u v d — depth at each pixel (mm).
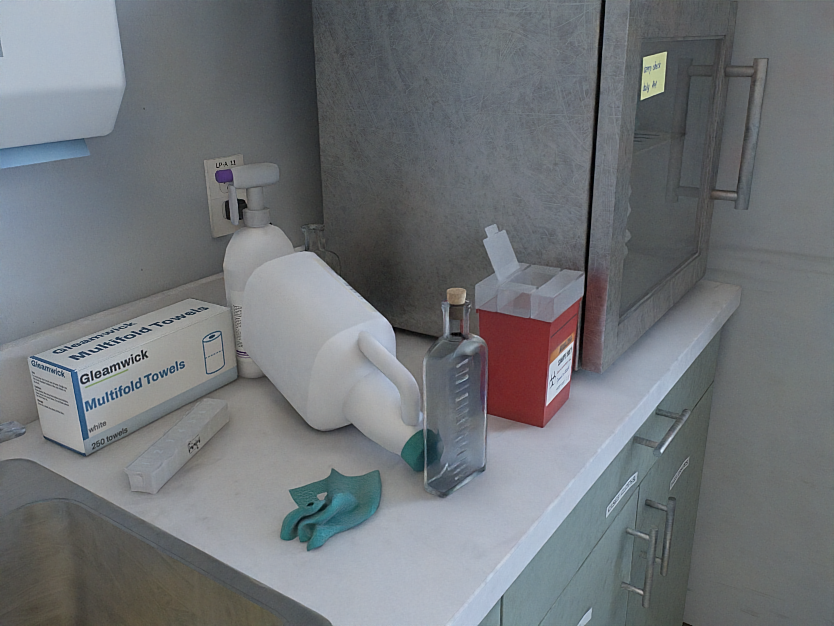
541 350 838
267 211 964
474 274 1029
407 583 629
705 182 1249
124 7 933
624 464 1009
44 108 755
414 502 737
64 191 912
